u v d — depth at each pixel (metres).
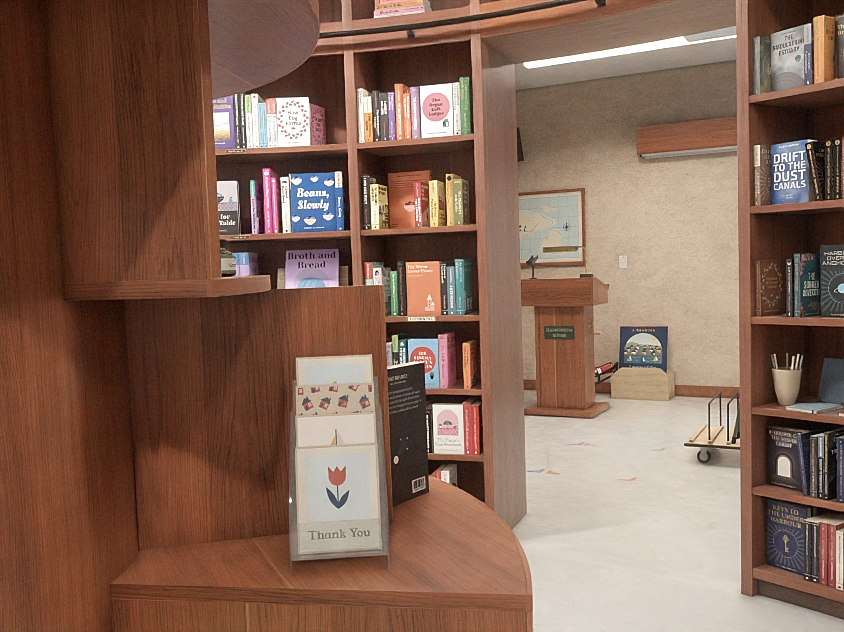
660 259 7.257
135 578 1.077
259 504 1.227
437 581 1.032
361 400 1.173
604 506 4.102
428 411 3.630
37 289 0.948
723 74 6.898
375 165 3.831
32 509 0.942
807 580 2.817
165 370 1.183
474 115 3.443
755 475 2.936
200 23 0.904
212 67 1.311
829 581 2.758
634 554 3.421
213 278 0.925
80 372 1.011
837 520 2.776
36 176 0.947
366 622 1.014
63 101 0.964
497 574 1.049
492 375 3.529
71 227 0.974
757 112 2.863
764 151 2.848
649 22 3.268
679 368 7.253
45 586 0.956
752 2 2.825
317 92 3.927
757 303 2.885
